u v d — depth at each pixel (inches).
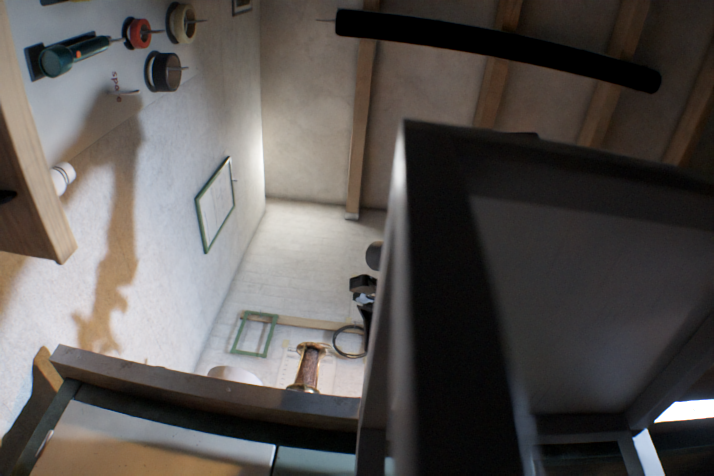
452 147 10.26
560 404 20.14
